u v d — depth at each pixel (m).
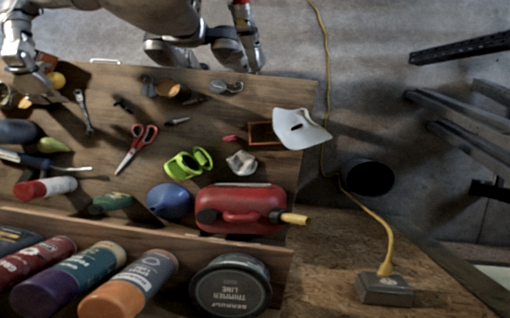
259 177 1.033
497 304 0.765
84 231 0.607
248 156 1.007
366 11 1.825
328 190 1.891
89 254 0.530
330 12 1.837
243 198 0.877
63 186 0.998
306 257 0.986
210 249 0.594
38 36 1.946
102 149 1.058
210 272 0.513
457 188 1.847
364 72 1.845
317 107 1.871
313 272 0.869
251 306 0.512
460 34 1.799
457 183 1.846
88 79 1.049
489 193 1.671
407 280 0.865
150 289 0.475
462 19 1.793
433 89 1.827
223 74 1.023
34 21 1.943
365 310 0.673
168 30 0.977
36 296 0.406
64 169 1.039
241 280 0.511
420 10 1.805
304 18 1.848
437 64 1.817
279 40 1.863
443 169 1.847
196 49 1.893
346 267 0.930
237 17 1.009
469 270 1.010
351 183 1.878
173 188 1.026
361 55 1.841
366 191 1.824
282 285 0.590
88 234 0.606
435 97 1.485
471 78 1.810
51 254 0.541
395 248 1.168
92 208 0.877
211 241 0.594
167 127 1.042
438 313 0.680
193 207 1.050
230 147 1.034
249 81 1.020
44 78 0.844
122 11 0.821
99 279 0.515
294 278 0.816
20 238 0.567
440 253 1.179
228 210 0.876
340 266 0.934
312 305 0.677
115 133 1.053
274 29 1.861
